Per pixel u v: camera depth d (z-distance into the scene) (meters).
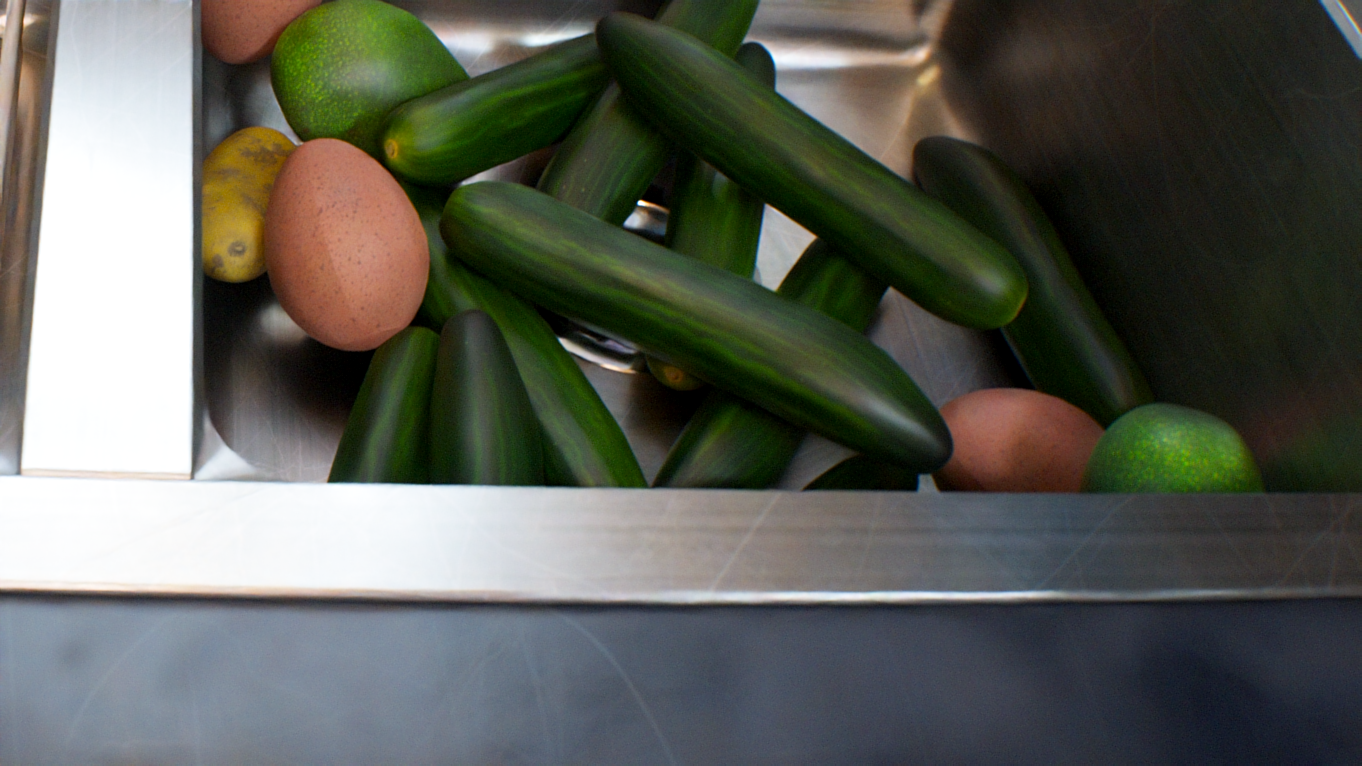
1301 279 0.522
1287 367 0.529
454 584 0.349
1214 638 0.343
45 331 0.393
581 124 0.706
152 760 0.323
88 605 0.347
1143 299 0.622
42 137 0.442
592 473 0.589
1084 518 0.361
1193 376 0.586
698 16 0.721
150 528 0.357
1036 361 0.637
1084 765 0.322
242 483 0.365
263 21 0.719
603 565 0.352
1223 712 0.330
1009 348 0.678
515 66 0.708
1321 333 0.510
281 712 0.331
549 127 0.705
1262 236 0.545
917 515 0.362
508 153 0.692
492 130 0.675
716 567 0.352
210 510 0.360
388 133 0.666
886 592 0.348
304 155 0.641
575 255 0.613
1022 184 0.692
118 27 0.469
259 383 0.658
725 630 0.345
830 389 0.570
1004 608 0.349
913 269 0.634
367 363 0.668
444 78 0.708
